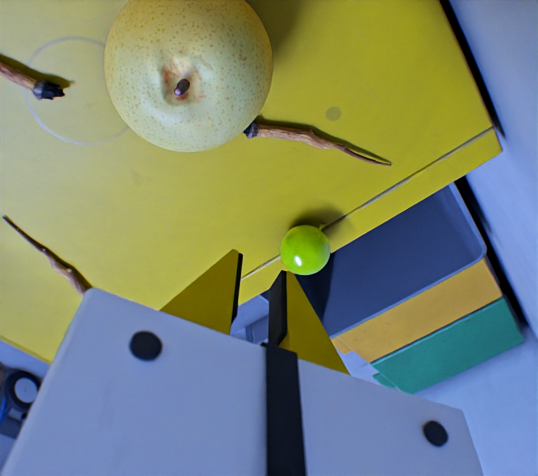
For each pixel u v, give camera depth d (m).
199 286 0.141
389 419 0.098
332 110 0.288
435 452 0.096
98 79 0.256
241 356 0.094
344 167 0.320
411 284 0.930
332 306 1.024
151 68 0.181
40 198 0.306
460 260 0.890
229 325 0.134
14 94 0.254
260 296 0.863
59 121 0.270
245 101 0.200
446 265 0.904
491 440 1.201
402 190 0.340
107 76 0.201
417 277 0.931
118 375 0.077
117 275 0.365
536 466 1.094
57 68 0.247
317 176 0.322
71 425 0.066
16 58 0.240
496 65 0.251
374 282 0.990
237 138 0.295
